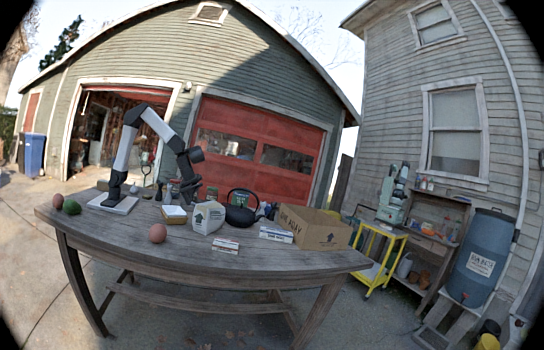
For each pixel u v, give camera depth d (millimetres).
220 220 662
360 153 3148
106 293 567
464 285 612
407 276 1460
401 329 862
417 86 1826
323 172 3370
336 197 3422
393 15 1900
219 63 2460
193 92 2445
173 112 2413
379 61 2613
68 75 1336
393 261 1624
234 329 880
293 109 2937
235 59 2531
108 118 3735
